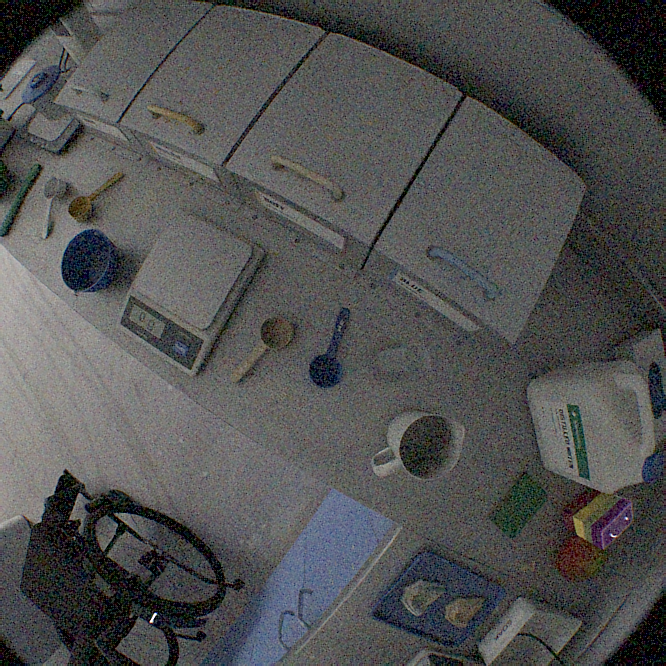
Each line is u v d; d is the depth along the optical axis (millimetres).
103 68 453
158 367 605
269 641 825
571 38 236
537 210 425
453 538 594
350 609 589
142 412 1498
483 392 603
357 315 608
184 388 604
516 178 422
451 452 512
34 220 616
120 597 864
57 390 1501
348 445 600
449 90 413
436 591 563
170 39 437
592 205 488
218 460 1491
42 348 1508
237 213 614
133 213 614
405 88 421
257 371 605
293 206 501
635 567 514
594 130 348
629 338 600
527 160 416
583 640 508
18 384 1502
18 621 982
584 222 518
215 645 1349
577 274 611
